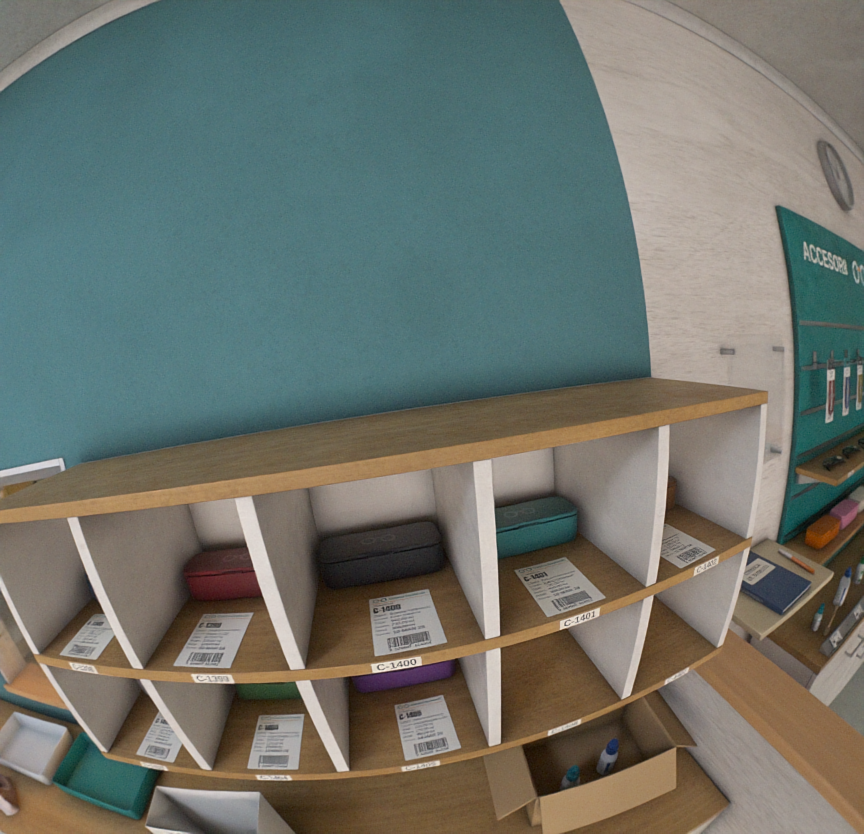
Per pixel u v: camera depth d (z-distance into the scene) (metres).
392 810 0.504
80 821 0.309
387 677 0.515
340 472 0.302
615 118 0.516
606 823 0.390
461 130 0.495
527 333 0.569
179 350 0.502
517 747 0.518
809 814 0.143
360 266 0.519
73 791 0.354
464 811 0.488
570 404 0.430
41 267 0.427
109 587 0.301
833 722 0.222
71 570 0.413
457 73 0.472
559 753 0.576
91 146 0.398
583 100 0.503
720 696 0.427
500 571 0.475
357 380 0.548
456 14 0.440
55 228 0.419
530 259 0.549
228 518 0.547
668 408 0.338
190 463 0.377
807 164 0.590
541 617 0.371
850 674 0.731
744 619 0.541
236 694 0.510
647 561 0.373
